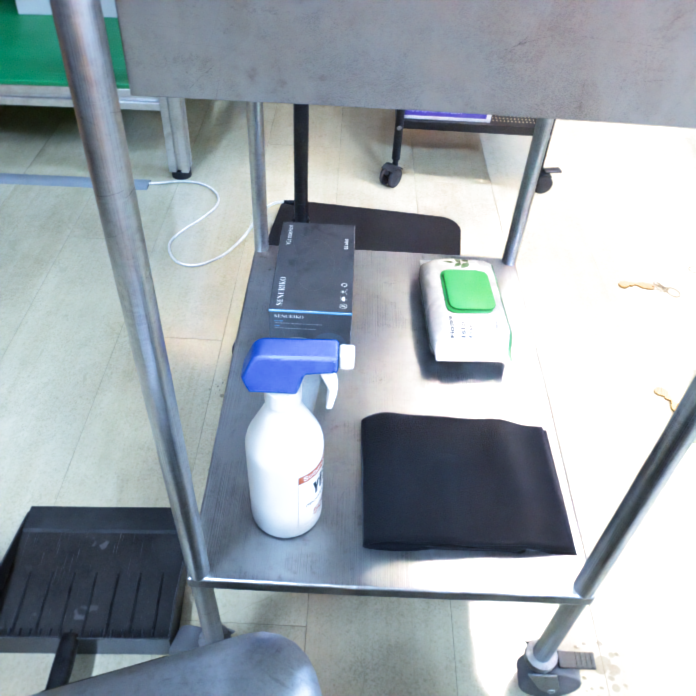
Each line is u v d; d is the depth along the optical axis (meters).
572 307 1.375
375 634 0.882
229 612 0.894
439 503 0.705
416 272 1.010
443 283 0.906
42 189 1.600
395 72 0.329
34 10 1.770
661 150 1.885
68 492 1.013
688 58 0.319
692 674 0.860
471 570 0.672
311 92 0.337
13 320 1.274
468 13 0.309
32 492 1.010
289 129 1.866
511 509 0.707
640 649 0.881
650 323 1.351
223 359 1.226
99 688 0.435
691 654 0.878
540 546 0.685
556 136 1.912
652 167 1.811
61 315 1.290
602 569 0.616
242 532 0.690
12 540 0.930
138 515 0.988
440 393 0.839
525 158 1.811
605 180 1.748
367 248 1.471
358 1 0.307
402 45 0.320
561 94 0.334
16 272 1.376
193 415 1.131
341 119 1.923
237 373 0.848
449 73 0.329
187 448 1.082
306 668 0.458
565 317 1.352
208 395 1.164
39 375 1.178
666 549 0.989
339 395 0.829
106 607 0.887
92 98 0.318
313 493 0.652
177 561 0.938
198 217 1.543
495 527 0.692
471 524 0.693
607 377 1.237
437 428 0.777
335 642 0.872
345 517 0.708
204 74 0.332
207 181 1.655
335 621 0.892
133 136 1.802
